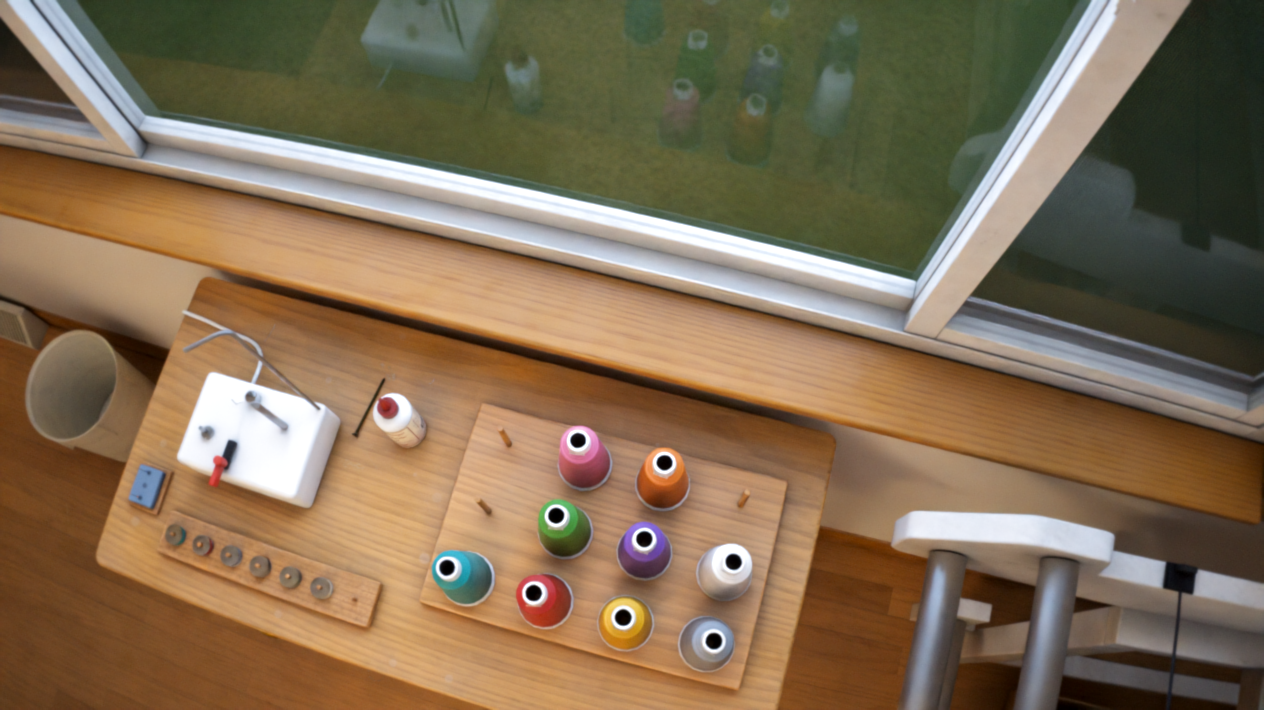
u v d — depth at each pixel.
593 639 0.993
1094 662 1.500
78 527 1.813
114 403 1.646
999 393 0.962
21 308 1.872
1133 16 0.461
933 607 0.890
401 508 1.061
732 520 1.035
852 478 1.337
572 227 1.001
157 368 1.937
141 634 1.735
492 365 1.120
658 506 1.025
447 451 1.084
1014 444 0.943
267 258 1.033
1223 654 0.959
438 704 1.693
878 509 1.479
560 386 1.109
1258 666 0.951
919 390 0.965
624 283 1.013
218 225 1.050
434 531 1.052
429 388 1.111
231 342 1.137
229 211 1.056
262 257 1.034
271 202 1.059
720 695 0.984
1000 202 0.685
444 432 1.092
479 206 1.011
